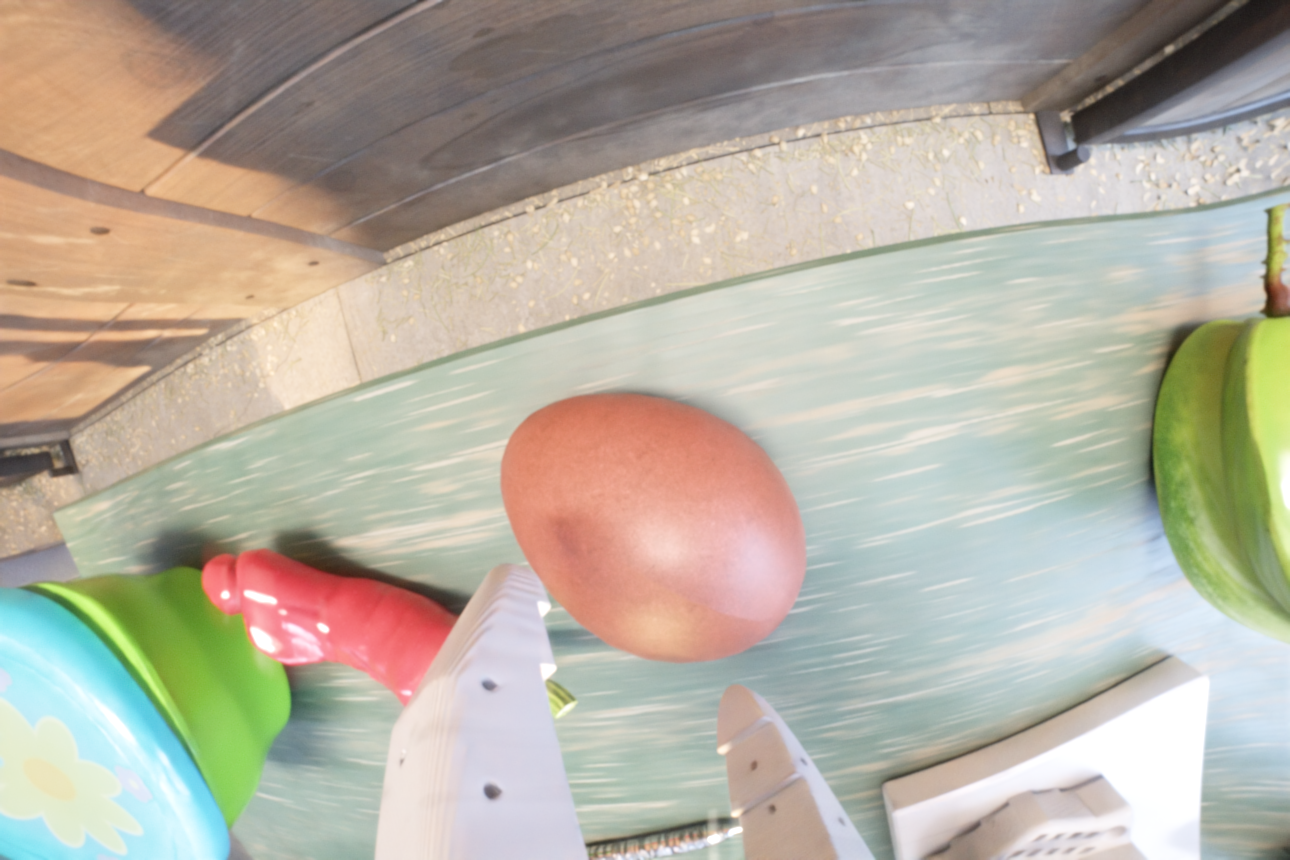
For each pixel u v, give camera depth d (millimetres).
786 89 466
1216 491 92
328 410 141
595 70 371
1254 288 99
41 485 920
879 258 115
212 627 142
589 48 336
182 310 554
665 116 486
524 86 369
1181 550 105
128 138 225
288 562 133
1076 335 112
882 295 117
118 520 170
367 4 215
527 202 634
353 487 147
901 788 146
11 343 406
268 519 155
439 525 146
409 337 698
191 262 407
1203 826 148
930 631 137
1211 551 95
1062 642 134
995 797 133
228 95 234
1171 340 107
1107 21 325
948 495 127
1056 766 128
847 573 136
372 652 125
